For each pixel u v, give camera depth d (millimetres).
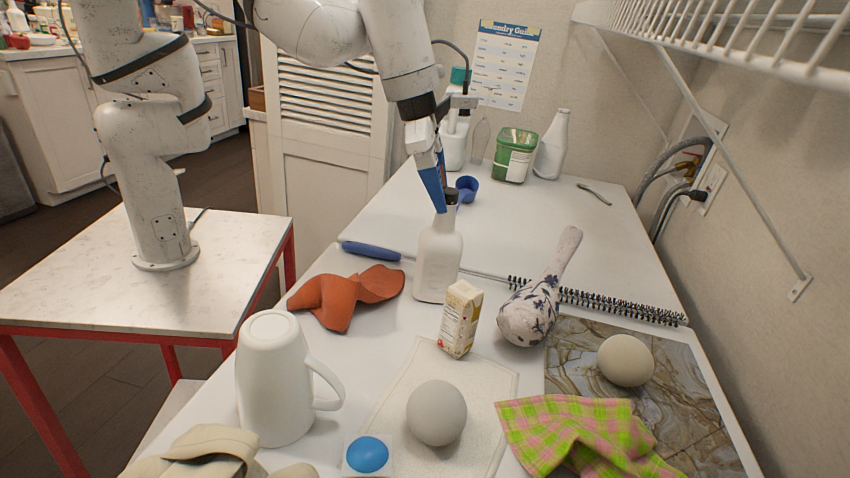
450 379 551
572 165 1473
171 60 660
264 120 1755
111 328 683
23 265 2103
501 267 803
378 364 559
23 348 1675
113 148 684
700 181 1045
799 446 579
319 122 1470
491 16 1308
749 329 737
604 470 440
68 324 677
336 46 473
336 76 1375
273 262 919
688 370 615
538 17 1278
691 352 651
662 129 1345
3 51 2124
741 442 520
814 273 624
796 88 764
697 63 1235
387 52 493
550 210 1064
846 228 586
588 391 558
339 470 431
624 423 481
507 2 1279
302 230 1740
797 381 608
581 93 1352
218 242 922
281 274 1890
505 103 1425
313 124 1488
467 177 1035
